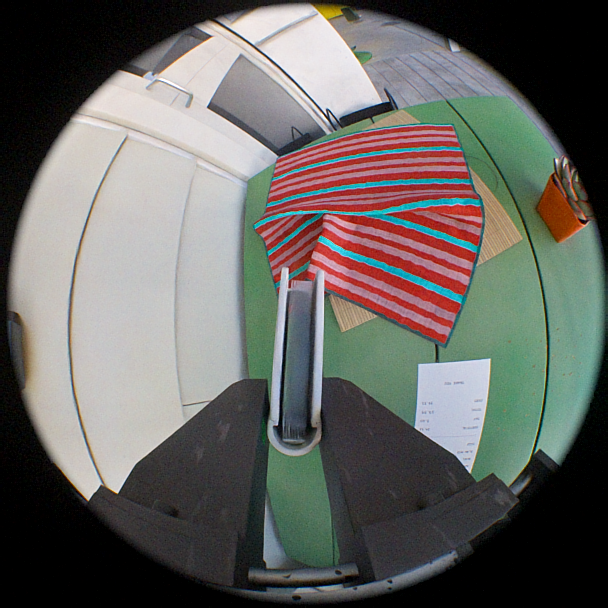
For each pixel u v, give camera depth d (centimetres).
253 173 42.7
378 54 96.4
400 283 21.3
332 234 24.5
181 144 27.3
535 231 12.5
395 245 21.9
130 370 20.4
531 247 13.2
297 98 80.4
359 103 95.8
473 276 17.2
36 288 9.5
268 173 35.6
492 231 15.6
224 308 35.8
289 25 33.9
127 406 18.7
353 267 24.5
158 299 25.5
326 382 8.9
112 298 19.8
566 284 9.9
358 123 25.6
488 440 13.6
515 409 12.6
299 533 24.5
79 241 15.1
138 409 19.8
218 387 31.9
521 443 10.8
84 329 15.9
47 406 8.2
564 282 10.1
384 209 21.0
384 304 22.2
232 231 39.3
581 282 8.3
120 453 15.2
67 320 13.4
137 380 20.9
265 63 56.8
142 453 17.9
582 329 8.0
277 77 66.3
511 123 11.3
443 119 17.8
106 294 19.1
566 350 9.4
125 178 20.7
